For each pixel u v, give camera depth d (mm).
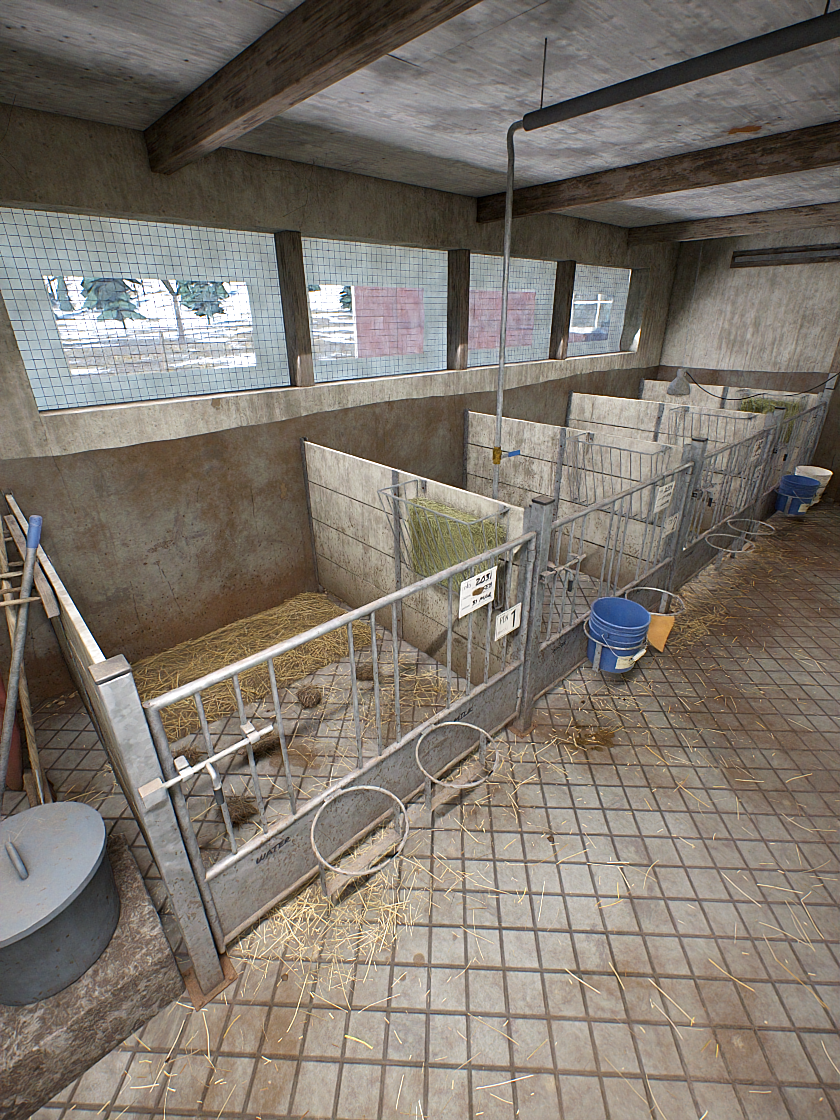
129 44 1466
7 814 1961
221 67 1606
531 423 3548
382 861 1781
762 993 1427
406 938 1560
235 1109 1227
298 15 1298
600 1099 1238
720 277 5261
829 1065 1290
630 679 2654
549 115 1482
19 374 2116
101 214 2237
